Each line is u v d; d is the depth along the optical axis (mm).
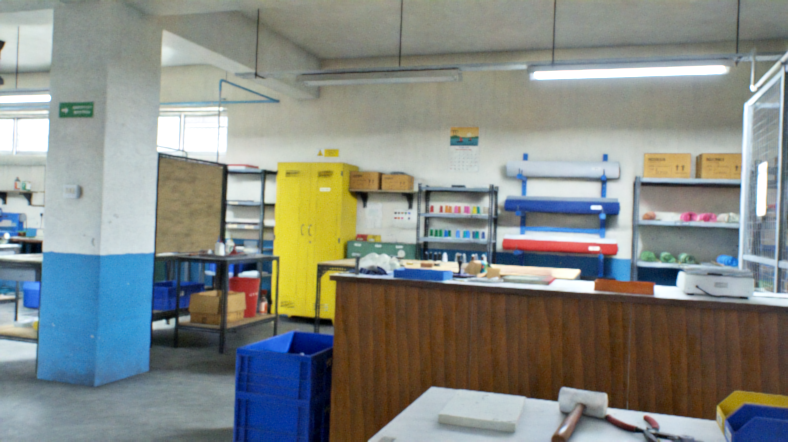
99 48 4465
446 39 6759
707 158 5983
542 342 2811
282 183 7423
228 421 3797
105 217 4469
